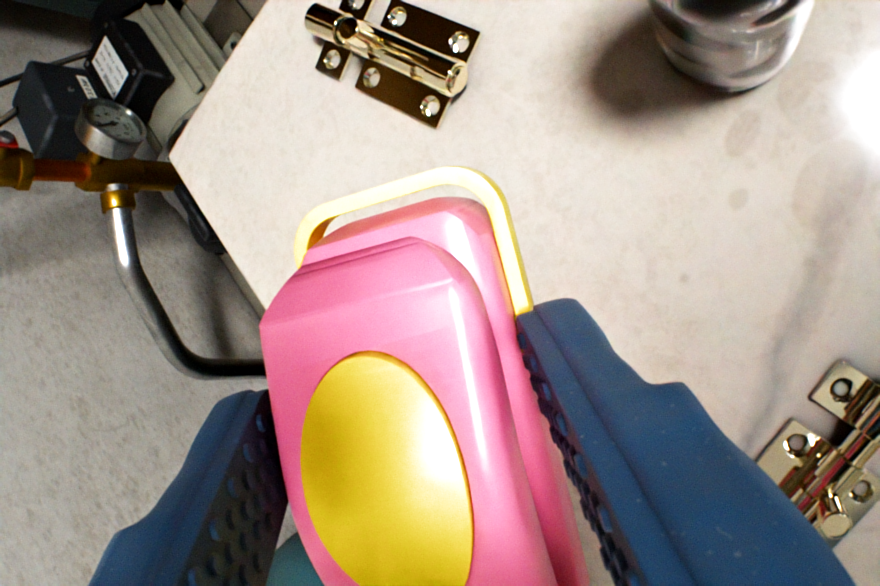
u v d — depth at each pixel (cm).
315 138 21.9
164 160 65.1
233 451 7.9
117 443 60.3
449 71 17.4
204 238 52.1
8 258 64.0
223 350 81.4
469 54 18.2
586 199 17.3
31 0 77.7
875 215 13.5
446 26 18.5
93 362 64.5
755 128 14.7
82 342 65.0
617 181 16.8
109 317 70.3
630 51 16.0
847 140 13.6
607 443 5.6
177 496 7.0
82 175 51.5
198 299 84.3
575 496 18.8
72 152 54.7
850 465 13.3
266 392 9.7
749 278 15.4
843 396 14.3
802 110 14.0
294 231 23.1
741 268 15.4
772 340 15.2
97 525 52.8
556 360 7.5
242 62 23.3
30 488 50.1
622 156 16.6
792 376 15.1
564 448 6.9
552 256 18.1
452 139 19.2
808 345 14.8
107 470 57.4
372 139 20.7
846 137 13.6
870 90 13.1
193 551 6.1
